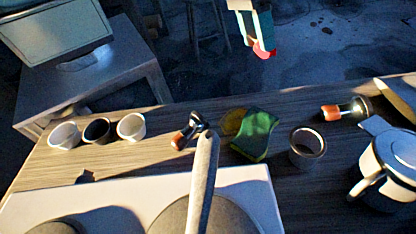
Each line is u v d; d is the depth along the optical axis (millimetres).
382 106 480
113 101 1674
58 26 602
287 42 1886
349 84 536
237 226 292
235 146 442
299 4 2327
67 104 619
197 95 1593
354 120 465
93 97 654
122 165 468
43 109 599
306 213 359
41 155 518
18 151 1464
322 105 503
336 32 1887
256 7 345
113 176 453
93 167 475
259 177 341
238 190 332
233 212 304
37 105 614
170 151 476
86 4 609
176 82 1725
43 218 346
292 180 397
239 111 525
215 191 336
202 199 252
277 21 2149
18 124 576
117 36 833
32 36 582
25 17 553
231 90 1579
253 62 1763
